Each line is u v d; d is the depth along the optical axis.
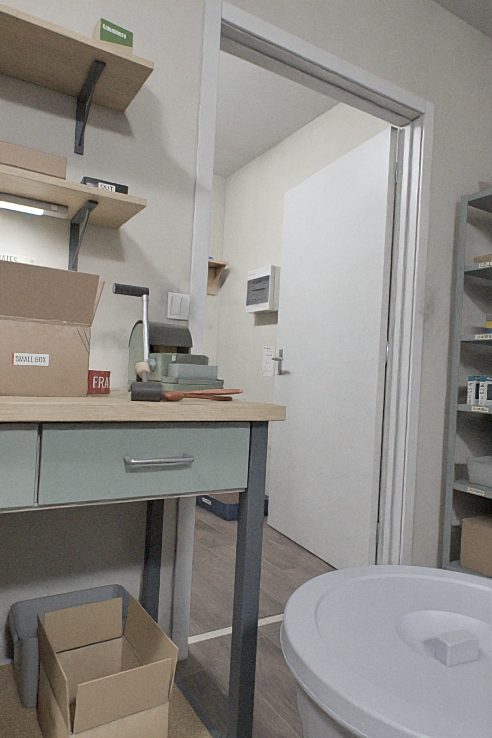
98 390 1.060
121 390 1.285
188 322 1.559
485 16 2.187
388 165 2.185
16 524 1.329
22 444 0.771
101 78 1.280
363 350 2.279
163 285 1.525
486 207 2.205
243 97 2.925
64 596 1.316
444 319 2.204
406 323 2.113
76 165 1.385
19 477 0.770
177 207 1.543
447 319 2.215
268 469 3.389
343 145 2.880
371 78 1.926
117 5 1.433
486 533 2.055
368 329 2.254
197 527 2.929
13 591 1.330
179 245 1.549
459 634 0.760
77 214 1.303
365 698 0.587
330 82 1.895
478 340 2.074
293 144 3.315
